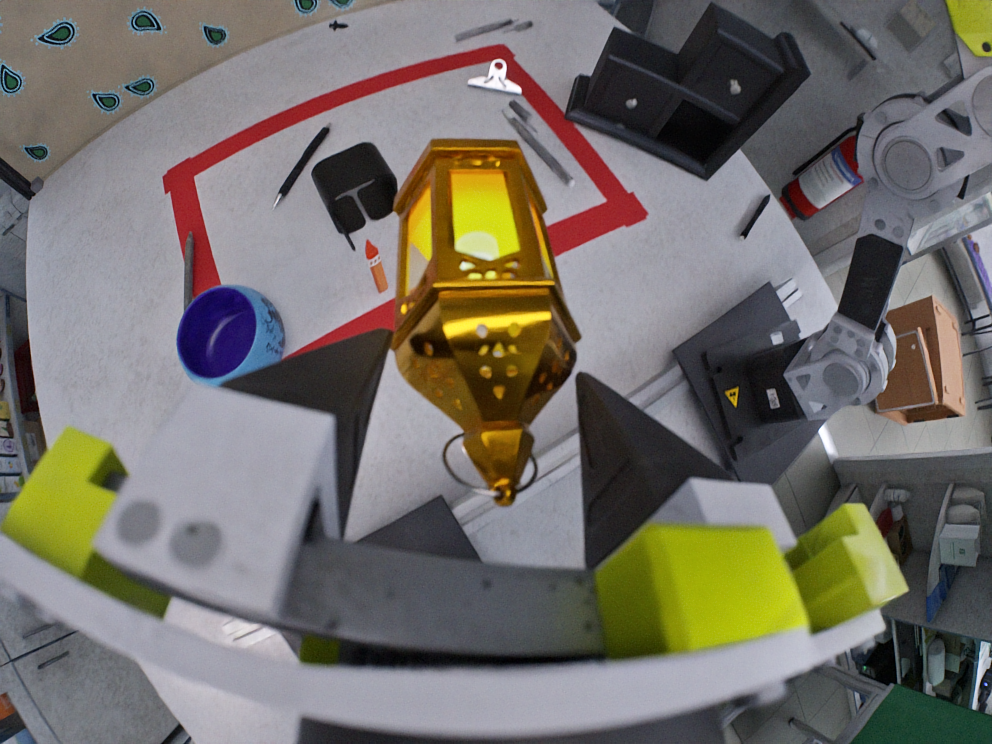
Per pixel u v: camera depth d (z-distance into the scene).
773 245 0.498
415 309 0.105
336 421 0.062
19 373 0.870
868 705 0.630
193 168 0.383
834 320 0.251
